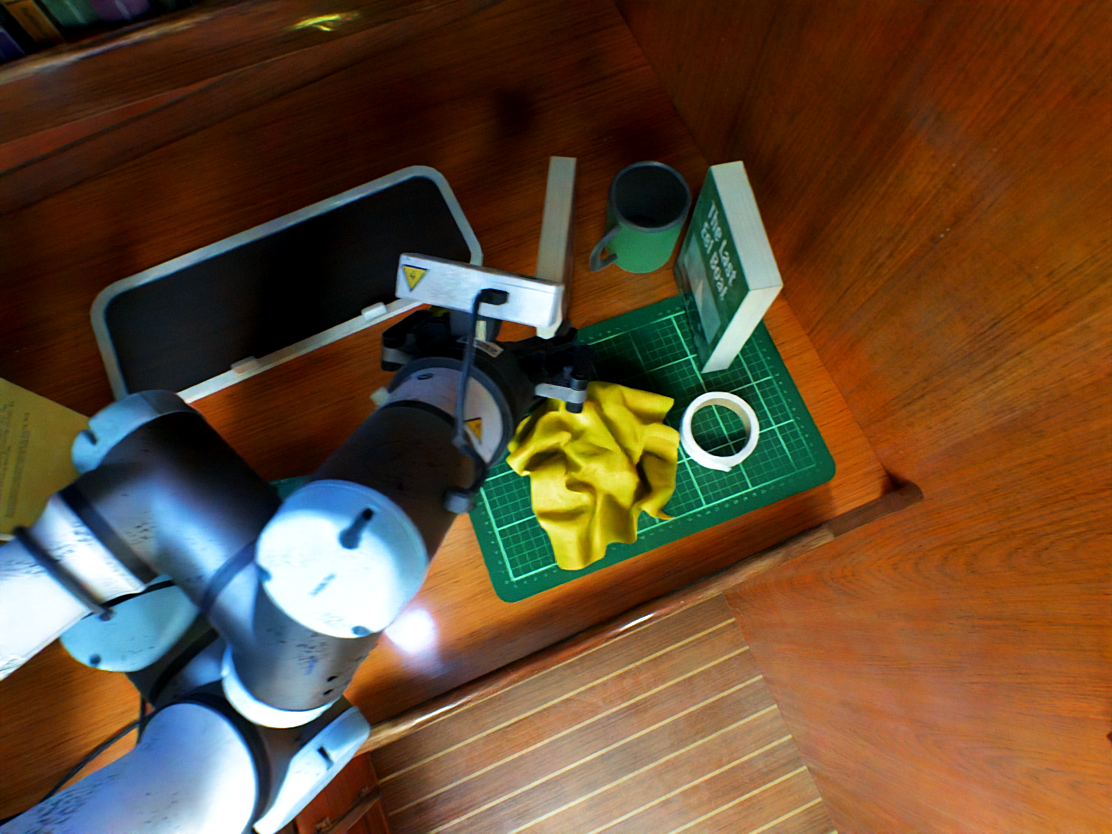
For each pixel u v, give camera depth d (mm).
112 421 341
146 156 796
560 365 480
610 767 1378
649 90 830
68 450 606
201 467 339
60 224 768
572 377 425
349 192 774
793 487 679
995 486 546
